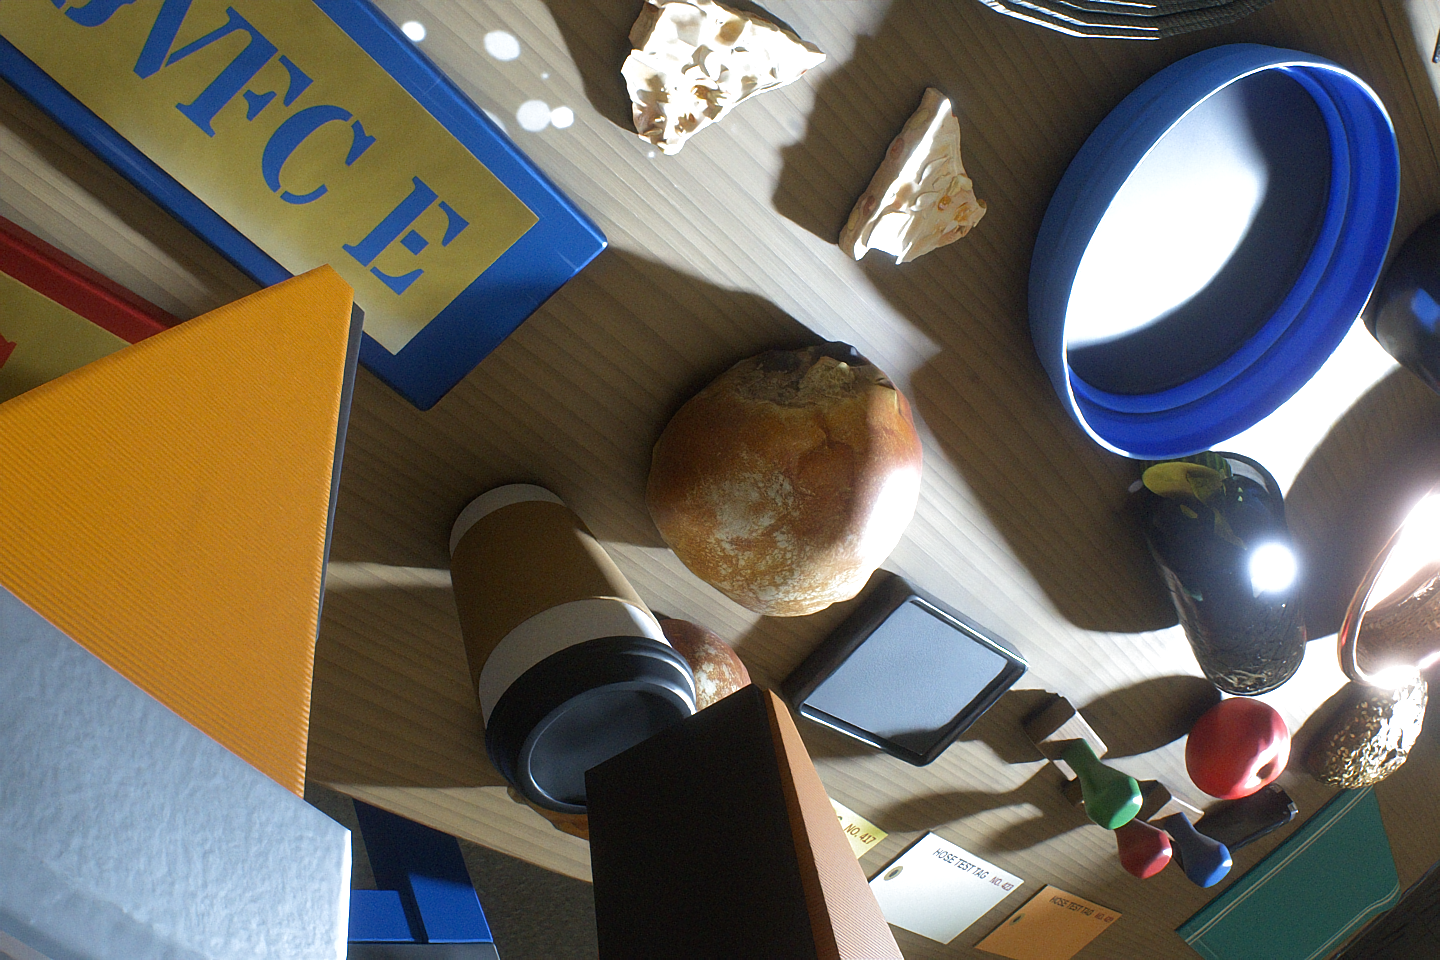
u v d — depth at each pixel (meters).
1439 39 0.468
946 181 0.437
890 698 0.595
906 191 0.435
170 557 0.056
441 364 0.402
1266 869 0.969
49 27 0.294
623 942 0.108
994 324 0.501
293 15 0.320
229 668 0.056
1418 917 3.354
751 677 0.567
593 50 0.374
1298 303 0.552
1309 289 0.548
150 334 0.356
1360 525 0.712
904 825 0.692
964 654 0.598
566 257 0.397
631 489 0.478
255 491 0.066
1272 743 0.714
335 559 0.444
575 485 0.466
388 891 0.631
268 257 0.358
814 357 0.461
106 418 0.057
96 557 0.052
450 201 0.370
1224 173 0.495
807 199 0.434
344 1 0.325
